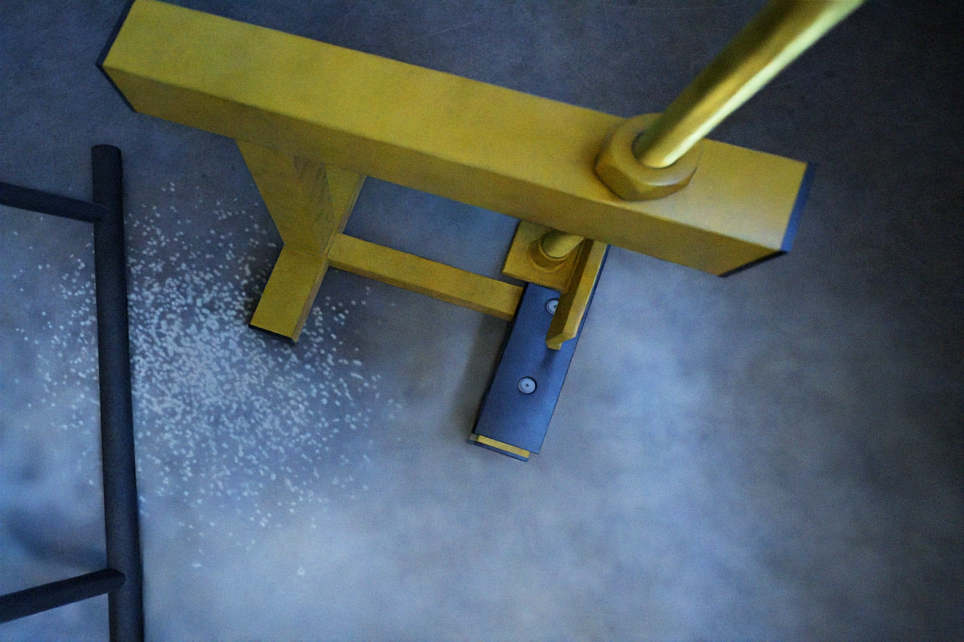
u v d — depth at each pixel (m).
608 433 0.615
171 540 0.630
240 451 0.641
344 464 0.631
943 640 0.559
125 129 0.725
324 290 0.668
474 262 0.660
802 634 0.568
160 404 0.659
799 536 0.583
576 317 0.424
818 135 0.656
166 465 0.646
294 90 0.324
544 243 0.432
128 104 0.377
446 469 0.622
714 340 0.624
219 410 0.652
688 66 0.683
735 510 0.592
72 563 0.634
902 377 0.603
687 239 0.307
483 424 0.572
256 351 0.660
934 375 0.601
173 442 0.648
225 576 0.619
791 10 0.182
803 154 0.653
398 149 0.317
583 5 0.707
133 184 0.711
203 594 0.618
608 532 0.597
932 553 0.573
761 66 0.203
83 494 0.647
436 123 0.313
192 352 0.665
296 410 0.645
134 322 0.679
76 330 0.682
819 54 0.673
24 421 0.667
